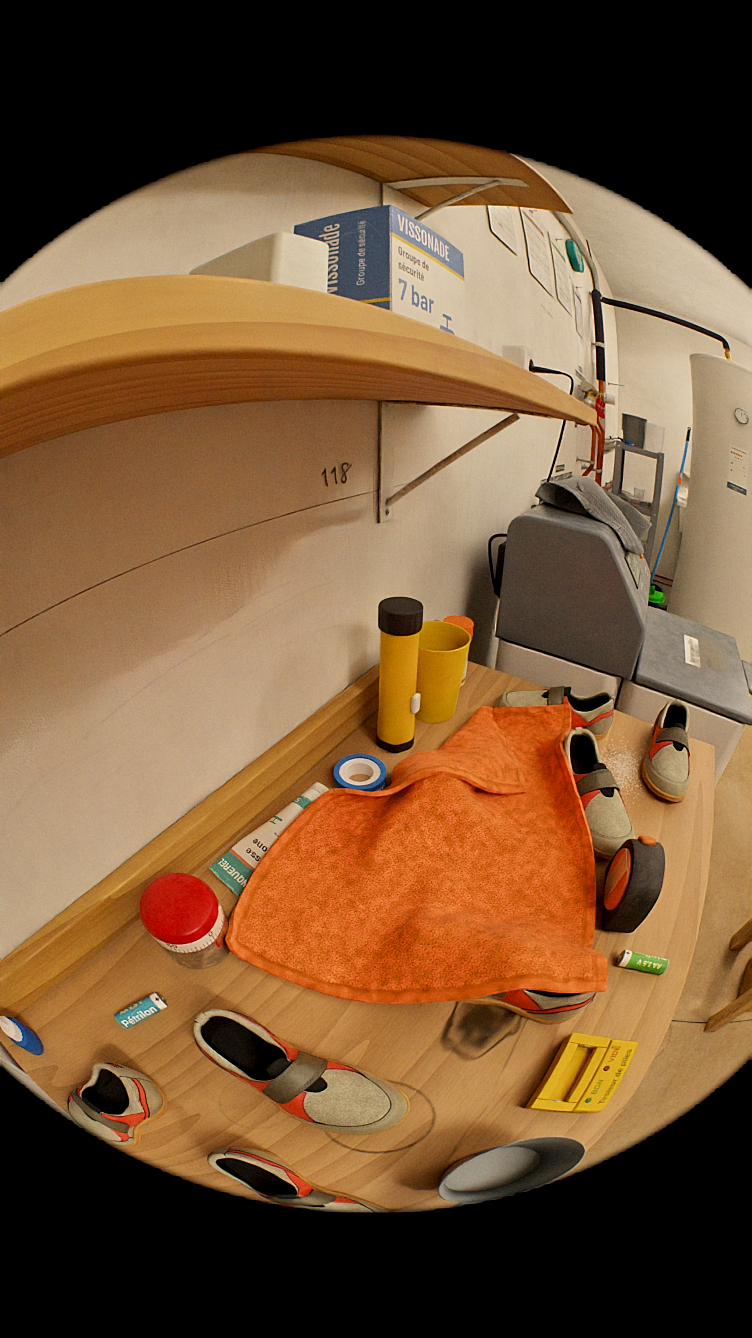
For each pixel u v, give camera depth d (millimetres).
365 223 158
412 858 370
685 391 2017
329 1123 161
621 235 814
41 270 79
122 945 284
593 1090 160
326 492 394
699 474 1408
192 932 256
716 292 828
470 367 131
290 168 145
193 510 284
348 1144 154
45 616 214
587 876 342
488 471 695
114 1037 203
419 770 409
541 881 350
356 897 342
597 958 236
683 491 2401
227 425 279
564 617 623
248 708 397
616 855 328
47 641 220
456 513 636
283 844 371
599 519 601
